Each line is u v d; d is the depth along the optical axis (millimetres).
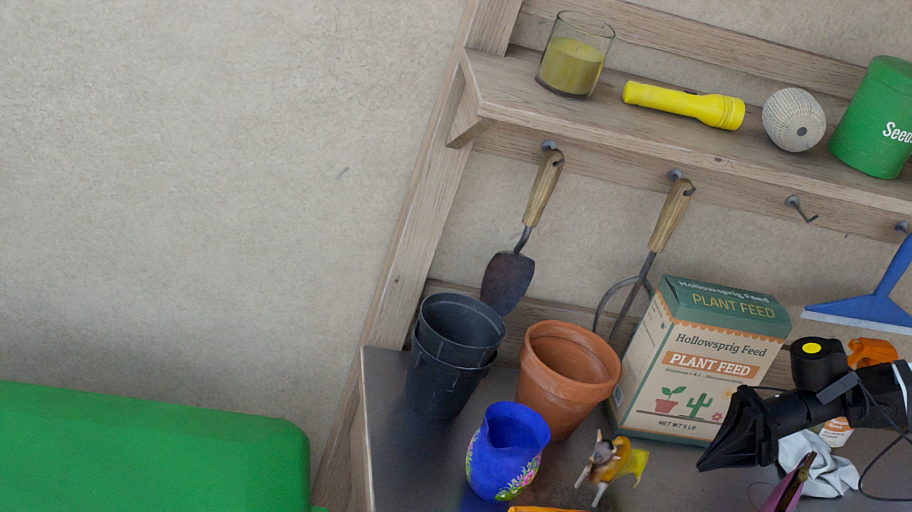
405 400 1504
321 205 1516
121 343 1612
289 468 1321
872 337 1807
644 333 1551
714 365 1532
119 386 1660
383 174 1500
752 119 1440
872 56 1490
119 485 1201
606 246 1623
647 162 1507
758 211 1582
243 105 1411
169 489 1219
